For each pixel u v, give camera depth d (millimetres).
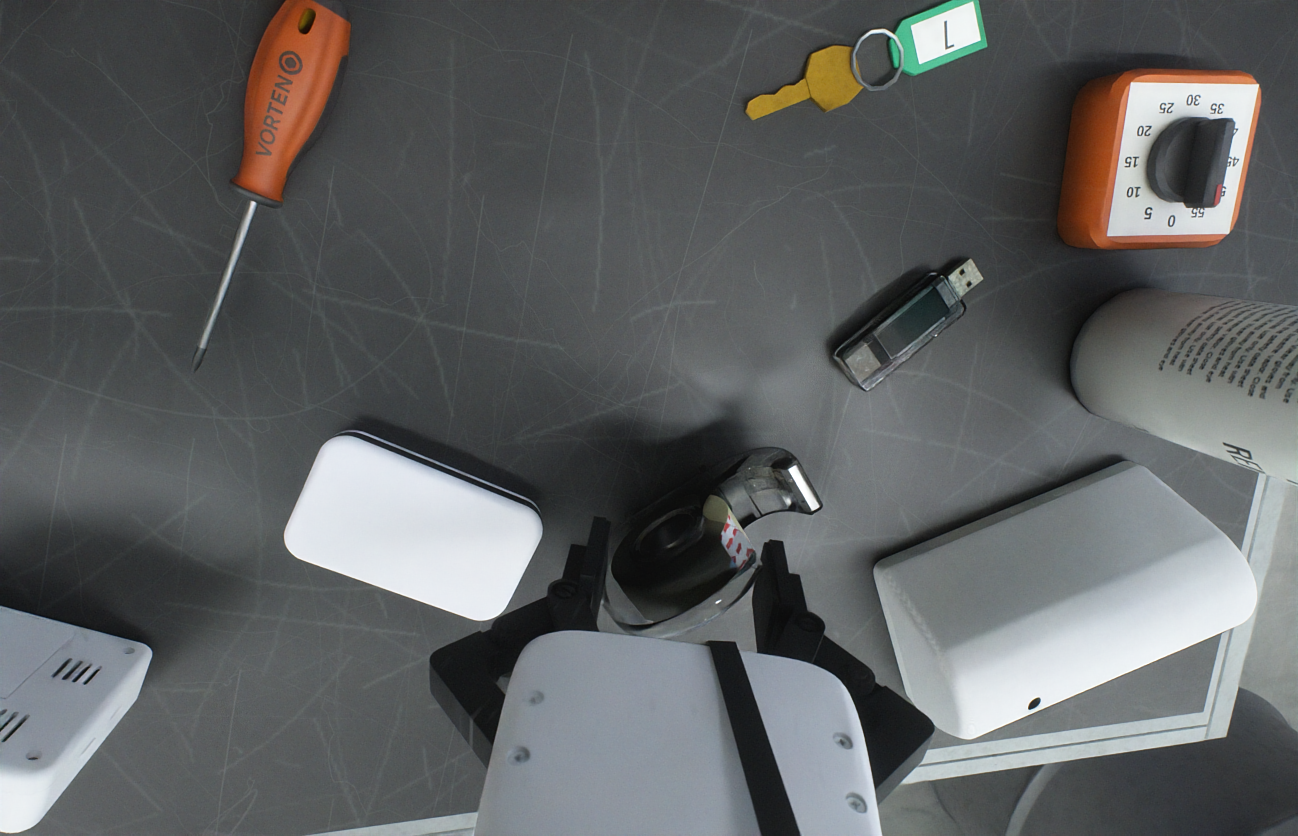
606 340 307
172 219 268
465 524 304
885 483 348
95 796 325
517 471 316
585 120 283
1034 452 358
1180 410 289
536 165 284
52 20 246
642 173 292
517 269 294
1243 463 277
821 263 314
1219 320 283
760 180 300
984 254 325
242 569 308
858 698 226
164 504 296
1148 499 344
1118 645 313
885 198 311
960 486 356
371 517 297
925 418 343
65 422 281
